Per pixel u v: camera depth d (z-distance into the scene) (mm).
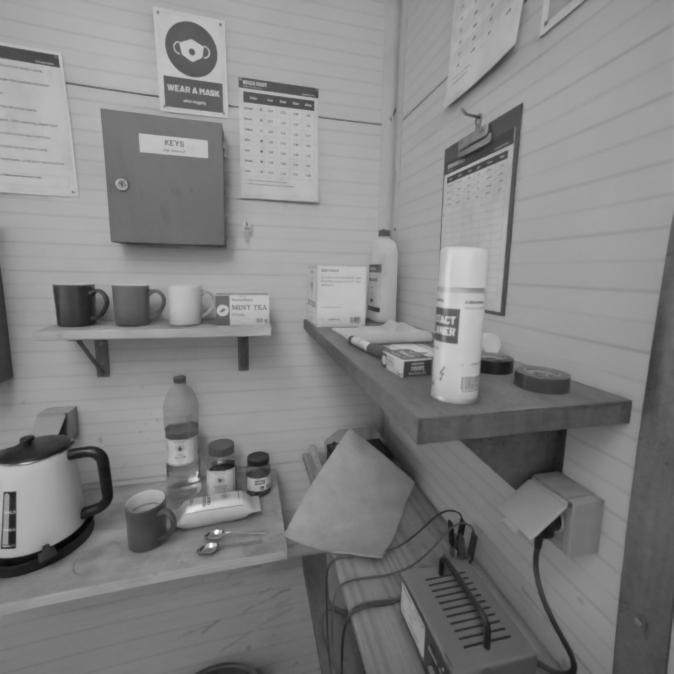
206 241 905
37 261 887
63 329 794
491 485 656
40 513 735
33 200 868
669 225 378
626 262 419
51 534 748
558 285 509
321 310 886
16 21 819
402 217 1013
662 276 382
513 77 590
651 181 394
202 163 878
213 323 923
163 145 853
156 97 897
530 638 559
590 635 476
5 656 1004
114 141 829
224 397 1041
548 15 520
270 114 961
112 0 852
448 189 771
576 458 485
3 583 705
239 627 1156
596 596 465
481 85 668
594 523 450
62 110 854
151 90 892
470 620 499
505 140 600
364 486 864
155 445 1014
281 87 957
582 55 473
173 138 856
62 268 901
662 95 386
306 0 945
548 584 537
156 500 830
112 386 966
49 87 843
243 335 871
